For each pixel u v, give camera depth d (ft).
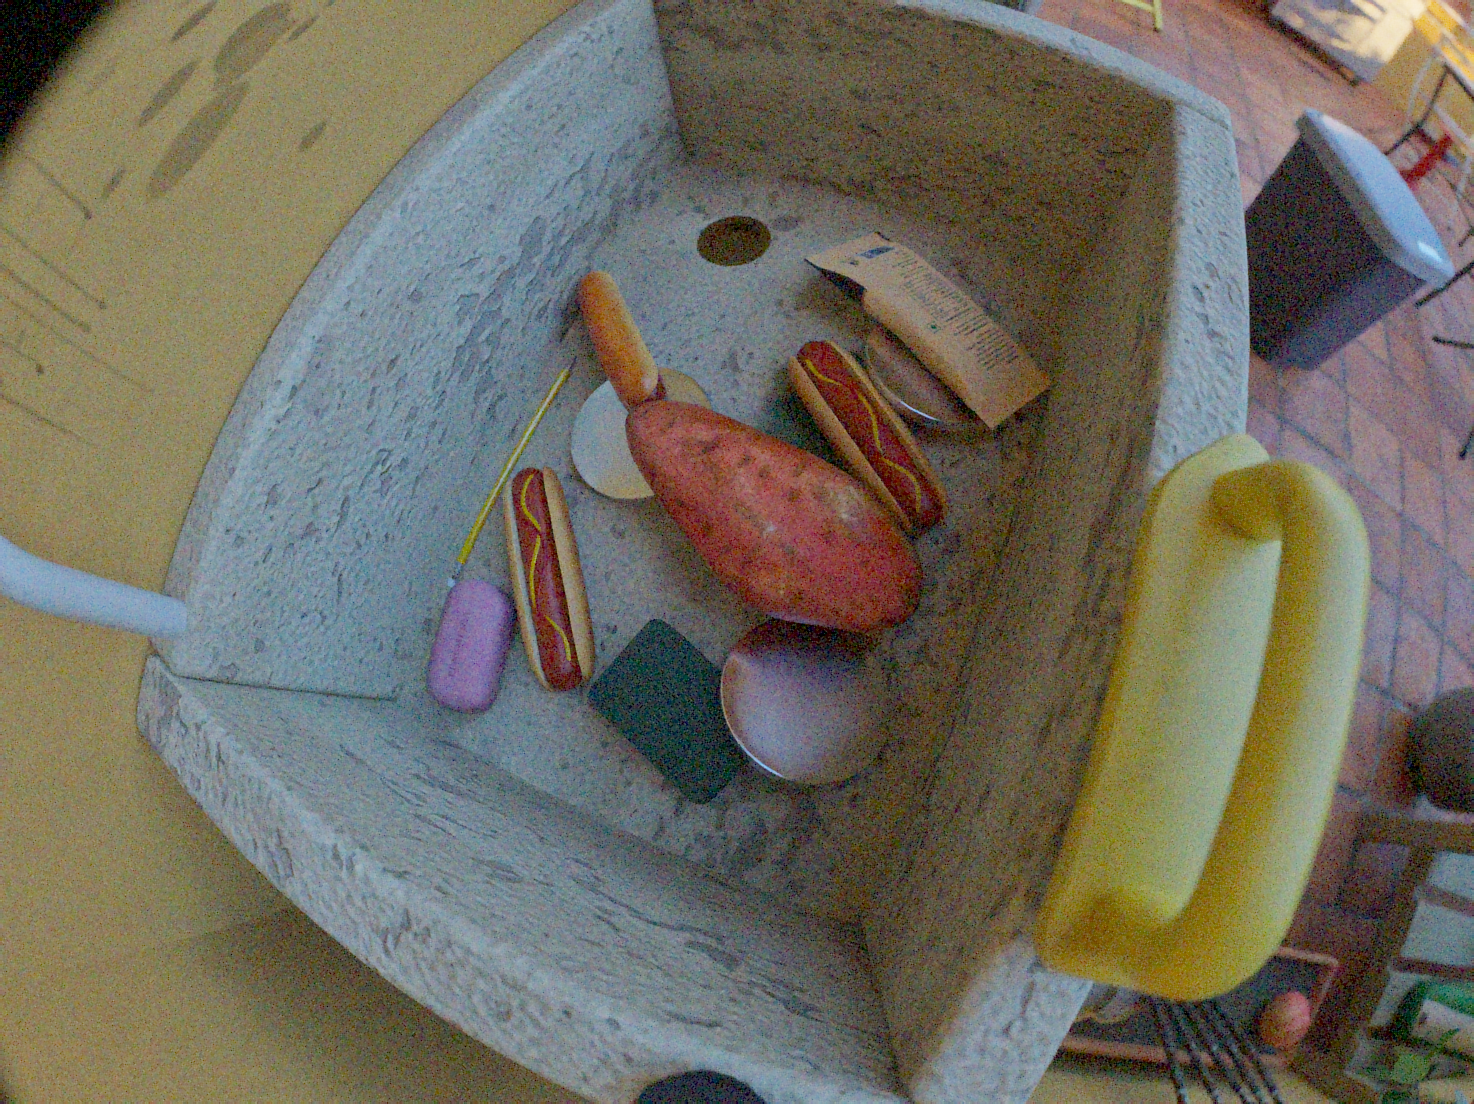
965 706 1.093
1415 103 3.763
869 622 1.092
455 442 1.168
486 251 0.963
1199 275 0.659
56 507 0.344
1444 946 1.789
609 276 1.284
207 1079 0.448
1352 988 2.443
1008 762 0.739
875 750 1.156
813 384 1.260
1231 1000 2.032
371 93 0.560
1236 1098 1.791
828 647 1.225
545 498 1.250
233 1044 0.577
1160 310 0.675
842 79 1.042
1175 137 0.725
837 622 1.096
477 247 0.932
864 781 1.245
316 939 1.080
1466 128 3.115
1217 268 0.663
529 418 1.359
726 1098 0.474
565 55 0.785
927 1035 0.567
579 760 1.250
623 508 1.324
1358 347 3.071
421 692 1.269
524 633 1.192
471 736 1.256
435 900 0.575
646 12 0.874
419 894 0.569
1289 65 3.877
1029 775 0.650
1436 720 2.361
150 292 0.387
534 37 0.764
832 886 1.215
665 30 0.968
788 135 1.280
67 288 0.223
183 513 0.629
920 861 0.946
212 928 0.806
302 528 0.816
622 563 1.307
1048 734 0.644
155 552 0.585
